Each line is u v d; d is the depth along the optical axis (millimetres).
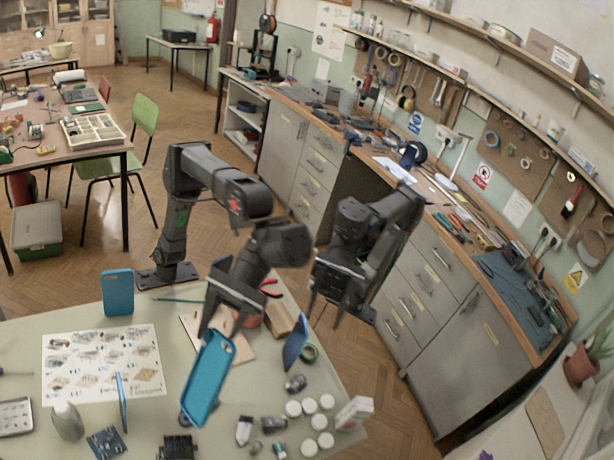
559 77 450
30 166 1569
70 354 930
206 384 622
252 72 2489
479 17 695
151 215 2271
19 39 4388
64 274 2106
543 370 1060
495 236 1144
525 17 476
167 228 891
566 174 692
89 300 1987
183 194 764
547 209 880
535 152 840
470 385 1153
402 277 1533
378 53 1591
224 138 3313
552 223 870
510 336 907
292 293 2036
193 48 3801
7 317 1915
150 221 2408
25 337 960
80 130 1703
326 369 902
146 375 896
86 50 4890
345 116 1797
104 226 2374
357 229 577
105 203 2539
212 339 620
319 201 2076
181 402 675
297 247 491
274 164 2451
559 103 570
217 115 3191
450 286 1220
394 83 1627
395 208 647
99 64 5169
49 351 934
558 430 501
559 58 385
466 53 985
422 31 1190
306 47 2309
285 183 2391
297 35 2332
